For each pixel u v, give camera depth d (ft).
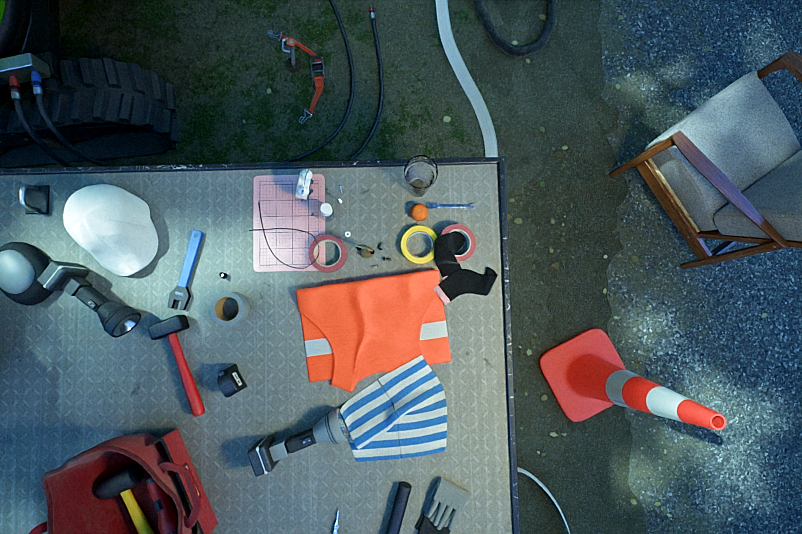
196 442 3.709
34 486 3.686
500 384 3.736
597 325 6.953
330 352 3.745
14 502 3.677
